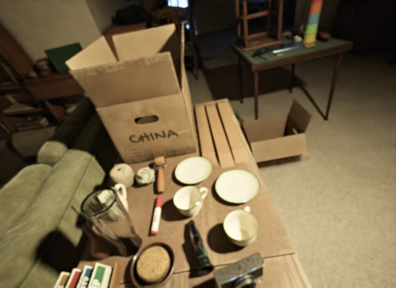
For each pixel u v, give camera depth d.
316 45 1.829
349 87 2.565
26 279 0.575
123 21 2.782
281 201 1.516
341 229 1.307
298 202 1.488
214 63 4.088
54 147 0.931
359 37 3.061
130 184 0.801
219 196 0.707
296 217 1.406
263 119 1.864
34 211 0.714
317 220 1.369
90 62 0.802
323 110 2.292
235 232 0.594
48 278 0.629
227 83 3.267
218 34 5.902
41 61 2.471
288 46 1.910
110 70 0.645
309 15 1.820
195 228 0.603
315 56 1.740
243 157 0.826
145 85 0.700
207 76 3.631
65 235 0.698
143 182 0.768
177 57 1.056
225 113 1.086
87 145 0.983
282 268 0.515
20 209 0.713
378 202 1.411
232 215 0.585
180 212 0.647
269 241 0.568
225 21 6.193
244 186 0.714
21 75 2.479
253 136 1.962
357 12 3.076
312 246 1.255
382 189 1.477
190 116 0.883
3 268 0.586
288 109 2.420
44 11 2.429
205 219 0.649
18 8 2.427
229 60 4.075
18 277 0.577
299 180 1.632
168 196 0.743
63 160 0.918
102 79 0.666
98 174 0.954
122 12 2.705
